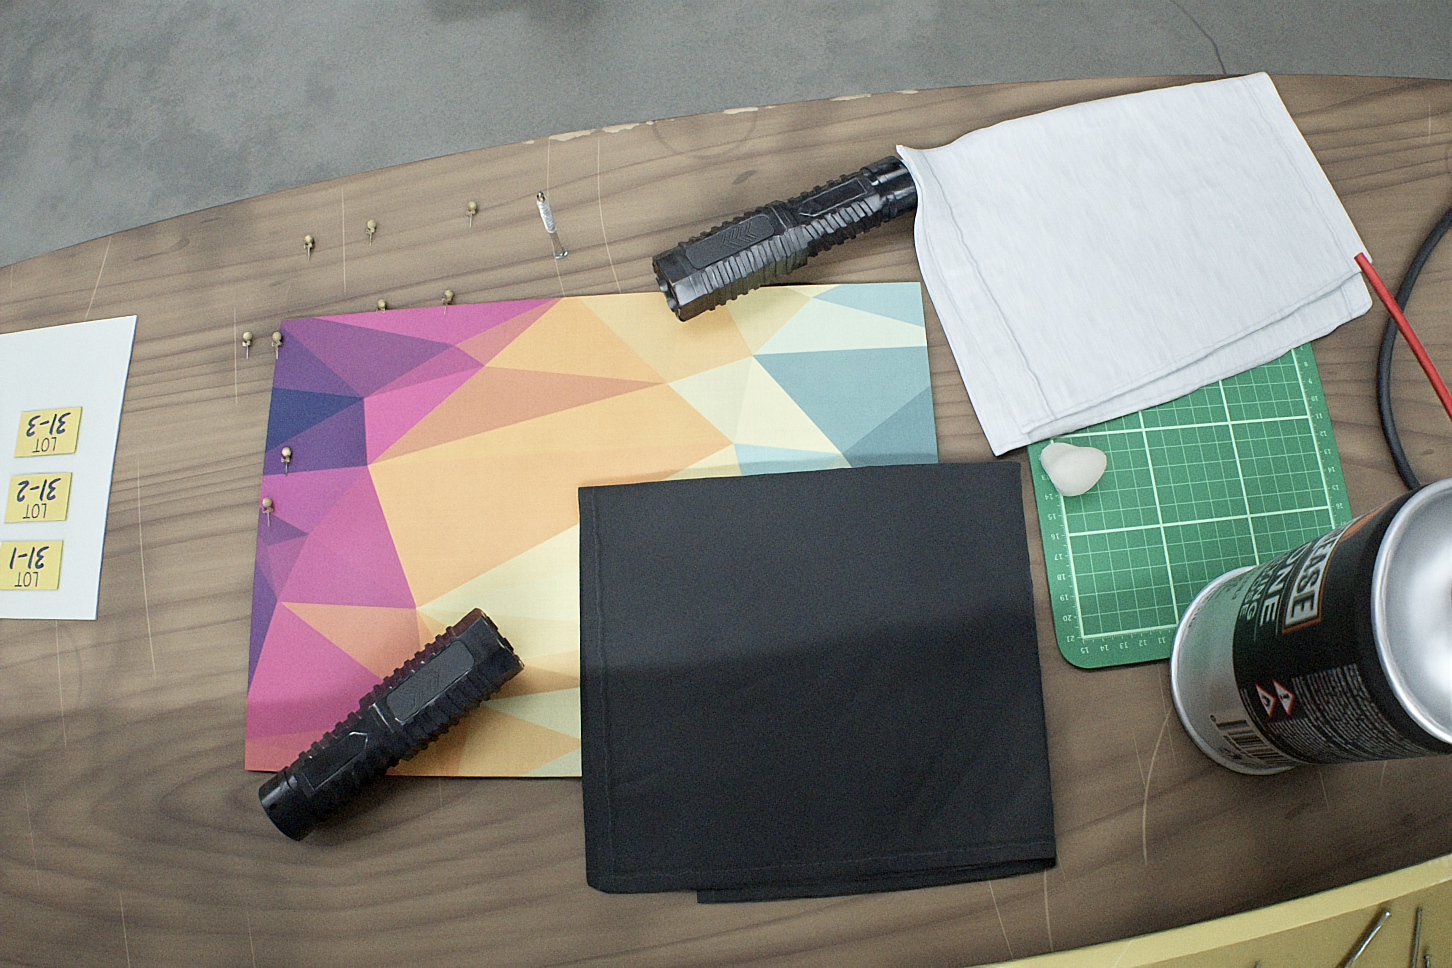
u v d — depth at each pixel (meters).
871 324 0.567
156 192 1.633
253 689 0.520
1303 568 0.389
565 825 0.501
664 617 0.522
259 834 0.502
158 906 0.491
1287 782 0.493
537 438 0.554
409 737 0.483
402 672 0.493
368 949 0.485
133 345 0.584
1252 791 0.493
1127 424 0.547
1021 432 0.542
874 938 0.482
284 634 0.528
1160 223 0.572
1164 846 0.488
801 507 0.534
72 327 0.589
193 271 0.597
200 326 0.586
